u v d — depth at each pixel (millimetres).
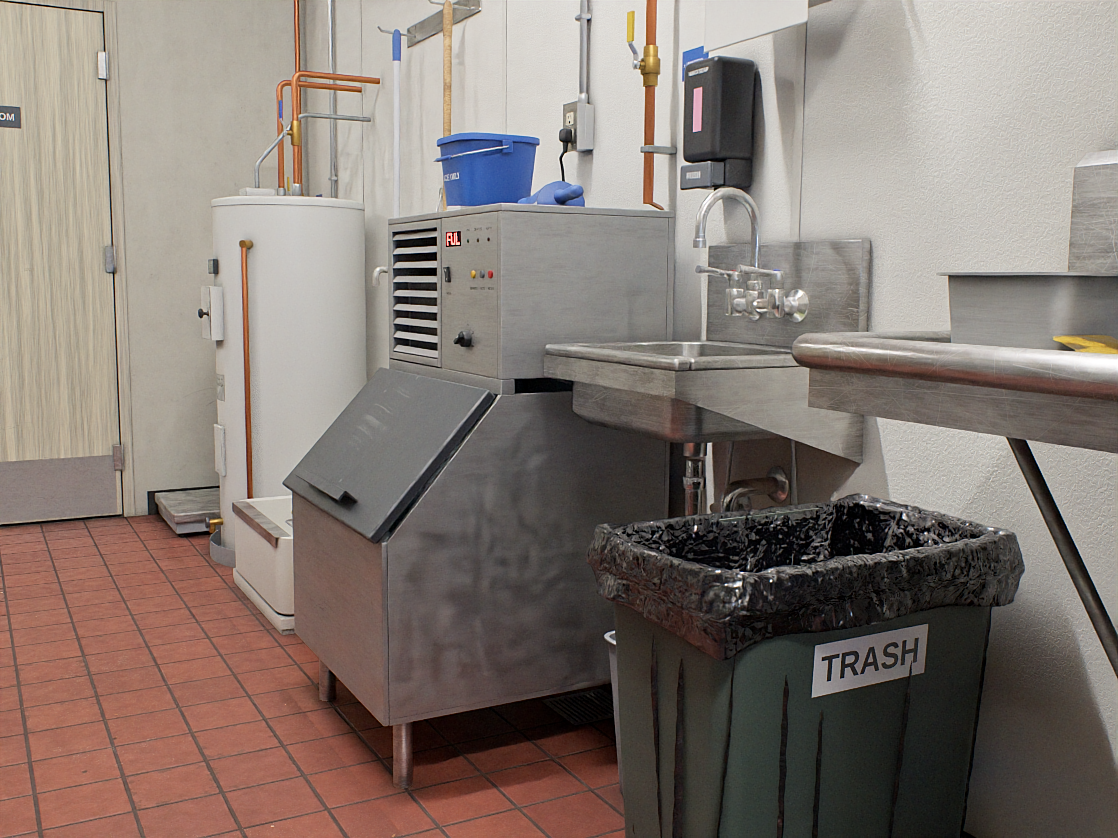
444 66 3155
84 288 4343
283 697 2571
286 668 2763
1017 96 1563
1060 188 1510
